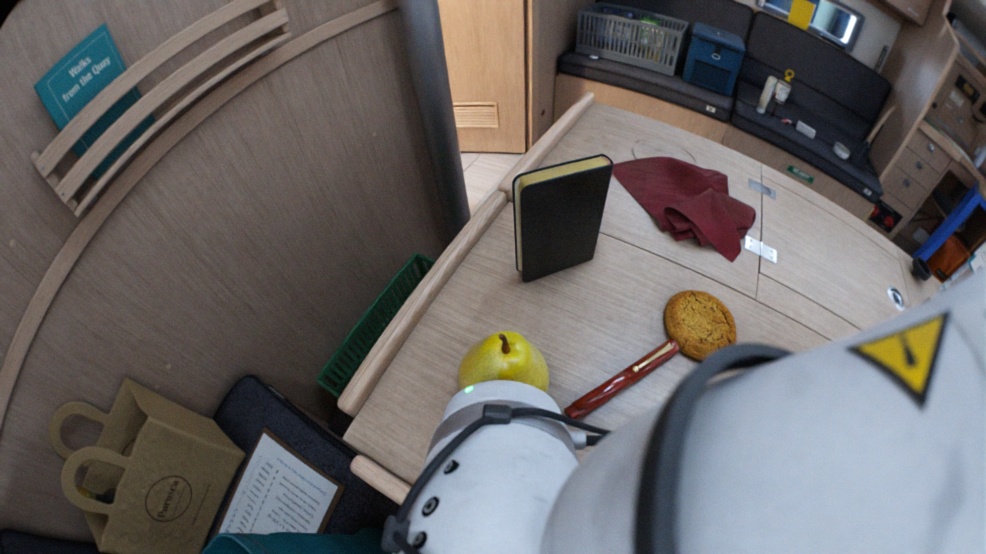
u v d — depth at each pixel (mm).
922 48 528
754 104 1222
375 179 838
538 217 320
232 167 463
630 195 476
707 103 1230
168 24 203
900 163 951
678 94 1266
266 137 498
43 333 195
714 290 399
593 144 539
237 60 328
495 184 1540
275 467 542
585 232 368
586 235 373
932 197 1039
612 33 1224
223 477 509
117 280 322
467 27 1077
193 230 440
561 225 343
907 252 1431
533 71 1255
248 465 540
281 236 645
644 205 464
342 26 486
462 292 401
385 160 836
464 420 159
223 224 497
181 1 195
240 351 643
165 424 366
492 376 268
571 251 387
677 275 409
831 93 1129
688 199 446
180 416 460
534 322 382
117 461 276
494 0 966
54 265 195
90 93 145
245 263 582
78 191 204
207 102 346
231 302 581
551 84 1490
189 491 426
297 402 884
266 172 538
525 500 104
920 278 420
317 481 536
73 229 216
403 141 860
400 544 95
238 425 584
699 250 429
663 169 506
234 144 443
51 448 209
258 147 493
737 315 382
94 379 306
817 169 1160
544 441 146
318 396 967
